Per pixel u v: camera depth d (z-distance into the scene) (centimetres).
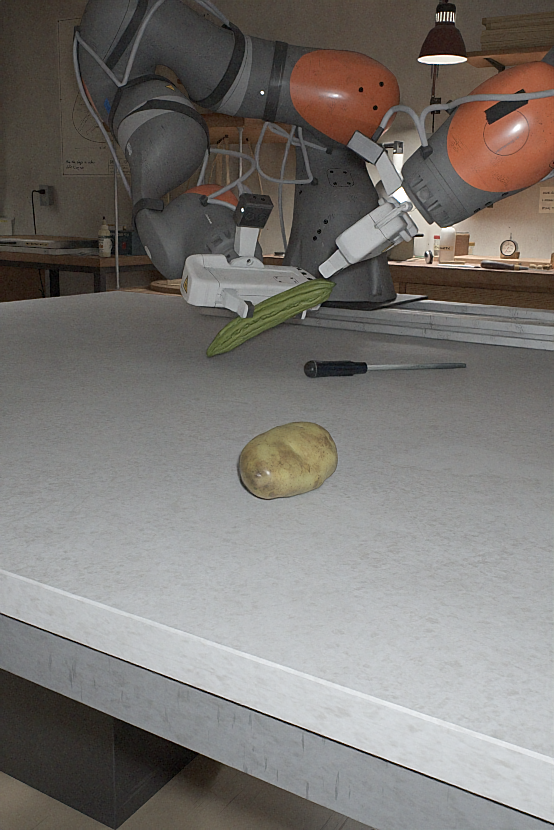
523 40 303.7
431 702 36.2
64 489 62.0
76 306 174.0
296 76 141.6
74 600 45.2
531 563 50.9
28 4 442.2
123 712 46.4
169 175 128.6
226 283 108.1
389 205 93.7
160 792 121.6
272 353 123.2
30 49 447.5
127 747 113.4
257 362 115.6
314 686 37.9
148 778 118.9
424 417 86.8
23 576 47.3
